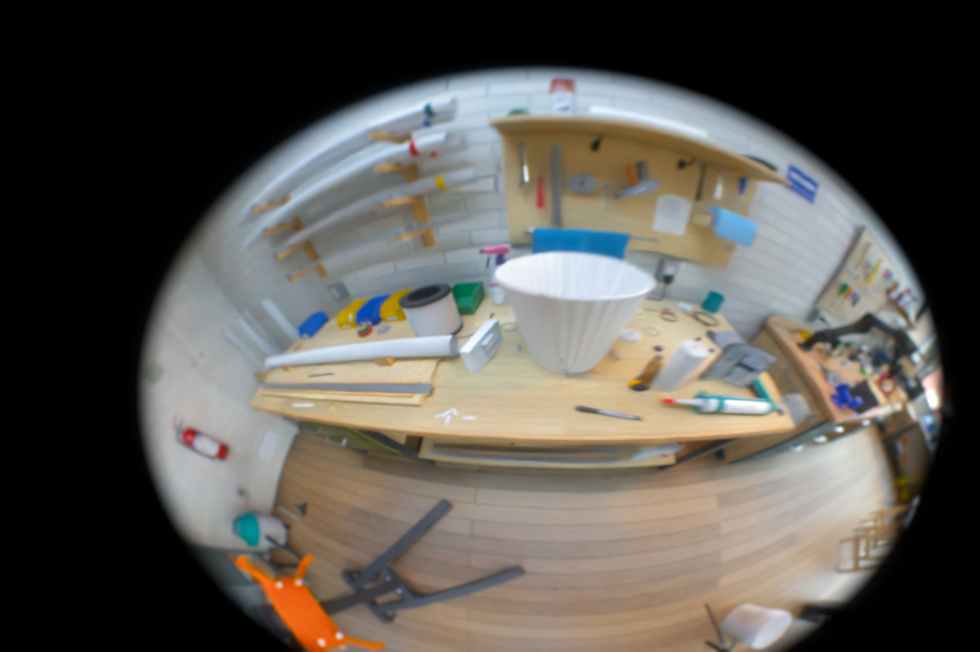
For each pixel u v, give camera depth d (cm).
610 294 47.3
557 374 52.4
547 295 28.6
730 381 49.4
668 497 106.9
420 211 45.9
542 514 105.6
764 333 80.1
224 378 60.9
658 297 80.4
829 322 61.8
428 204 45.1
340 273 64.9
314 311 82.2
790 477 98.9
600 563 85.3
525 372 53.0
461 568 83.2
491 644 47.1
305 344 69.6
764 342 81.2
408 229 43.6
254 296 57.9
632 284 40.0
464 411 46.5
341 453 124.2
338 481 110.3
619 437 42.1
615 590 72.9
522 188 41.8
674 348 58.5
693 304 77.3
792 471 101.6
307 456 119.4
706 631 36.8
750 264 53.9
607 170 33.5
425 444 110.1
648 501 106.7
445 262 69.1
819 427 49.1
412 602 56.0
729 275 62.2
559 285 49.8
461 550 90.6
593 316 32.2
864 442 93.0
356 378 51.4
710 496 103.4
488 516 104.6
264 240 31.6
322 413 46.0
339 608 23.7
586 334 36.9
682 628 44.5
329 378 52.0
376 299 74.8
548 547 93.1
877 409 35.8
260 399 49.6
